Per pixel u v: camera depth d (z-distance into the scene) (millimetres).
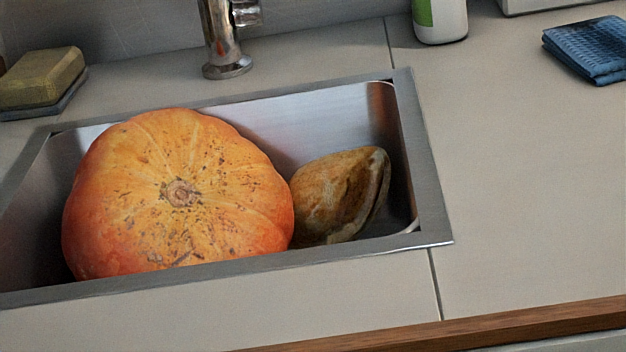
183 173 762
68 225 745
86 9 995
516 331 494
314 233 836
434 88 810
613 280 533
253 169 777
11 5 994
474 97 780
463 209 628
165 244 728
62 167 865
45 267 805
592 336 496
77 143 867
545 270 552
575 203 611
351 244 609
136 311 586
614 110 717
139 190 744
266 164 793
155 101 892
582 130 698
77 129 863
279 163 874
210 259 730
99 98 924
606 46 782
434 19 884
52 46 1010
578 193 621
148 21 1000
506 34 893
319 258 601
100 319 585
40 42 1009
